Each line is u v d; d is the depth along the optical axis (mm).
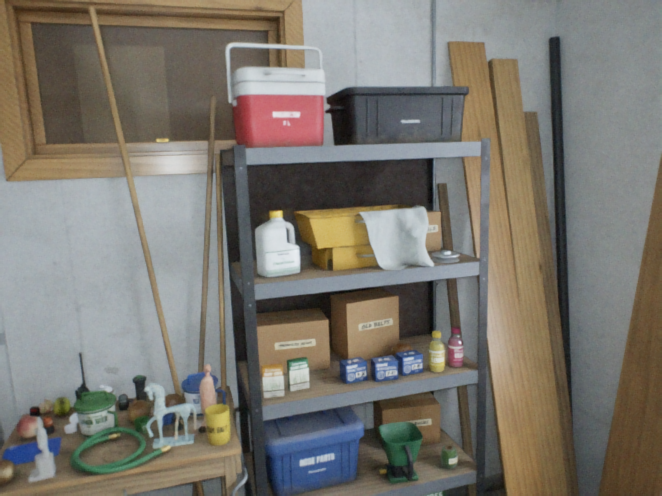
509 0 2414
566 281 2512
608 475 2154
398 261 1956
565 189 2539
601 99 2282
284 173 2176
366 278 1850
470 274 1972
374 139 1840
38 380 2080
